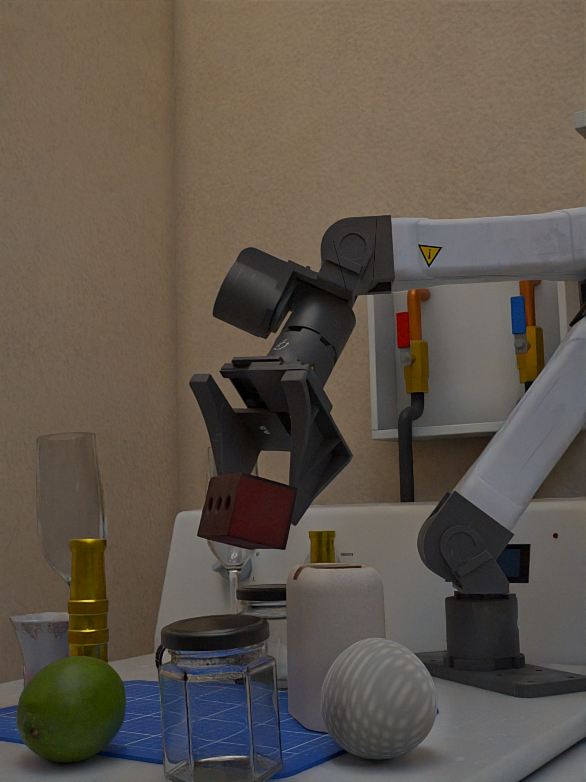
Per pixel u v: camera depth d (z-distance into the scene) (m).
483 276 0.915
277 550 1.183
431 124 1.370
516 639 0.870
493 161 1.316
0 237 1.291
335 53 1.464
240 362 0.855
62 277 1.378
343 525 1.148
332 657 0.667
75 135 1.423
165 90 1.605
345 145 1.441
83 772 0.588
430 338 1.329
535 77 1.295
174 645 0.548
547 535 1.017
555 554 1.005
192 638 0.542
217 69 1.580
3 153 1.307
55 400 1.348
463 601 0.867
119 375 1.458
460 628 0.867
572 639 0.965
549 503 1.033
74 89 1.429
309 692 0.675
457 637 0.869
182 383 1.562
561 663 0.963
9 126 1.320
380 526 1.122
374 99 1.421
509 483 0.876
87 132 1.444
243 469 0.890
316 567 0.713
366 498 1.373
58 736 0.589
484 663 0.851
